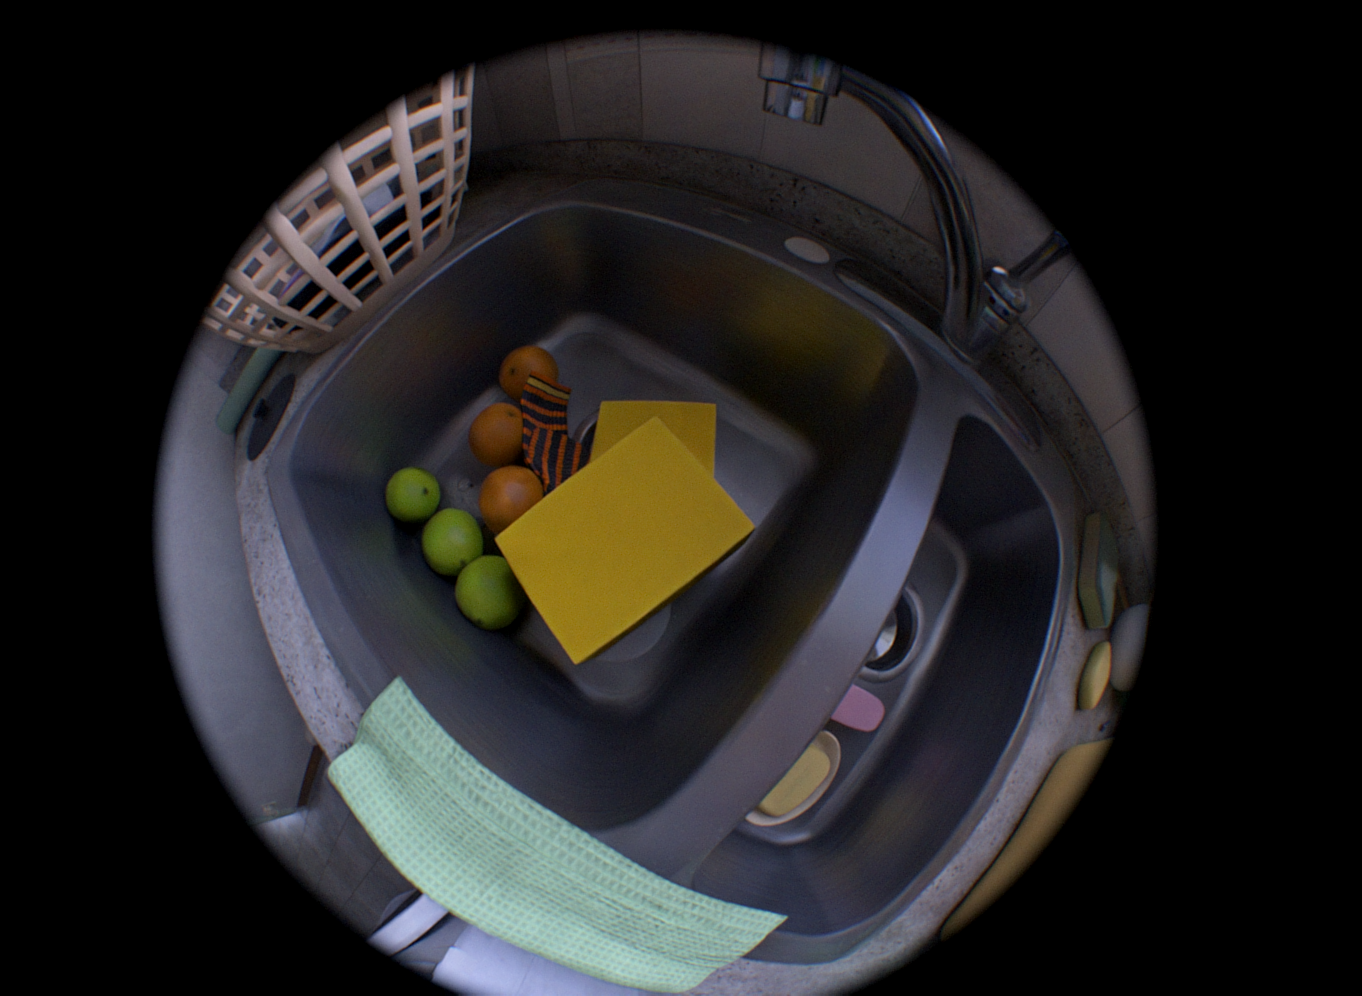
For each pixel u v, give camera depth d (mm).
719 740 138
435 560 293
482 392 392
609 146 236
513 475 305
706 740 149
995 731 137
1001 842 84
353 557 200
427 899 240
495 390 401
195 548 219
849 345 238
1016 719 123
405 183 114
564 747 215
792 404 344
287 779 599
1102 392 91
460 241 249
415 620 215
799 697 138
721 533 232
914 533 156
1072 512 156
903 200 144
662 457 249
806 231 238
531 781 155
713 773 130
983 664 196
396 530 317
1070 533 152
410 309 235
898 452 171
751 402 380
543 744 203
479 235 244
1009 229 81
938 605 287
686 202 248
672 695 276
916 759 199
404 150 81
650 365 412
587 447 399
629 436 255
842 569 155
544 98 165
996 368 181
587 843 118
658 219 237
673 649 326
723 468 376
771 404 365
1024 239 74
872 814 191
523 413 340
